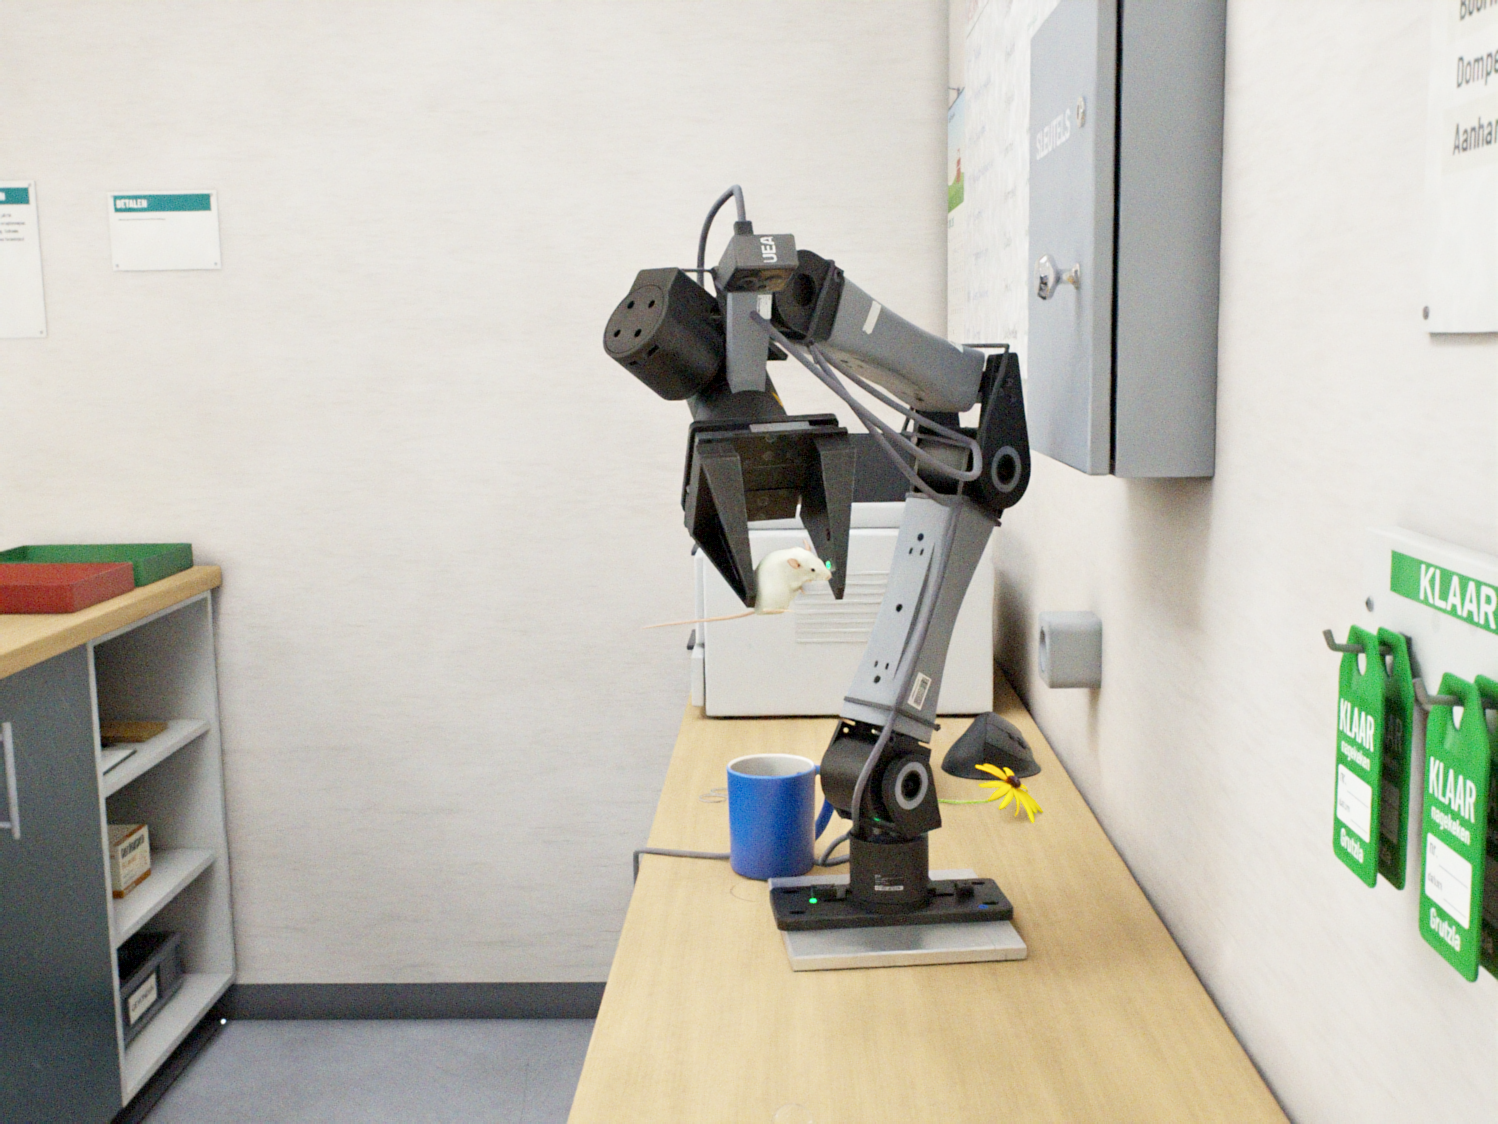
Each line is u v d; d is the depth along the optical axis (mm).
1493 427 677
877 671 1251
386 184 3005
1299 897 947
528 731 3153
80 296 3051
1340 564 869
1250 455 1037
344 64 2976
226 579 3124
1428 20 740
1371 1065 831
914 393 1236
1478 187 678
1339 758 766
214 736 3131
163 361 3065
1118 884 1366
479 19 2957
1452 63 703
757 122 2972
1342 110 857
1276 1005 995
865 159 2976
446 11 2957
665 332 1035
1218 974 1132
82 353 3067
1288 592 961
